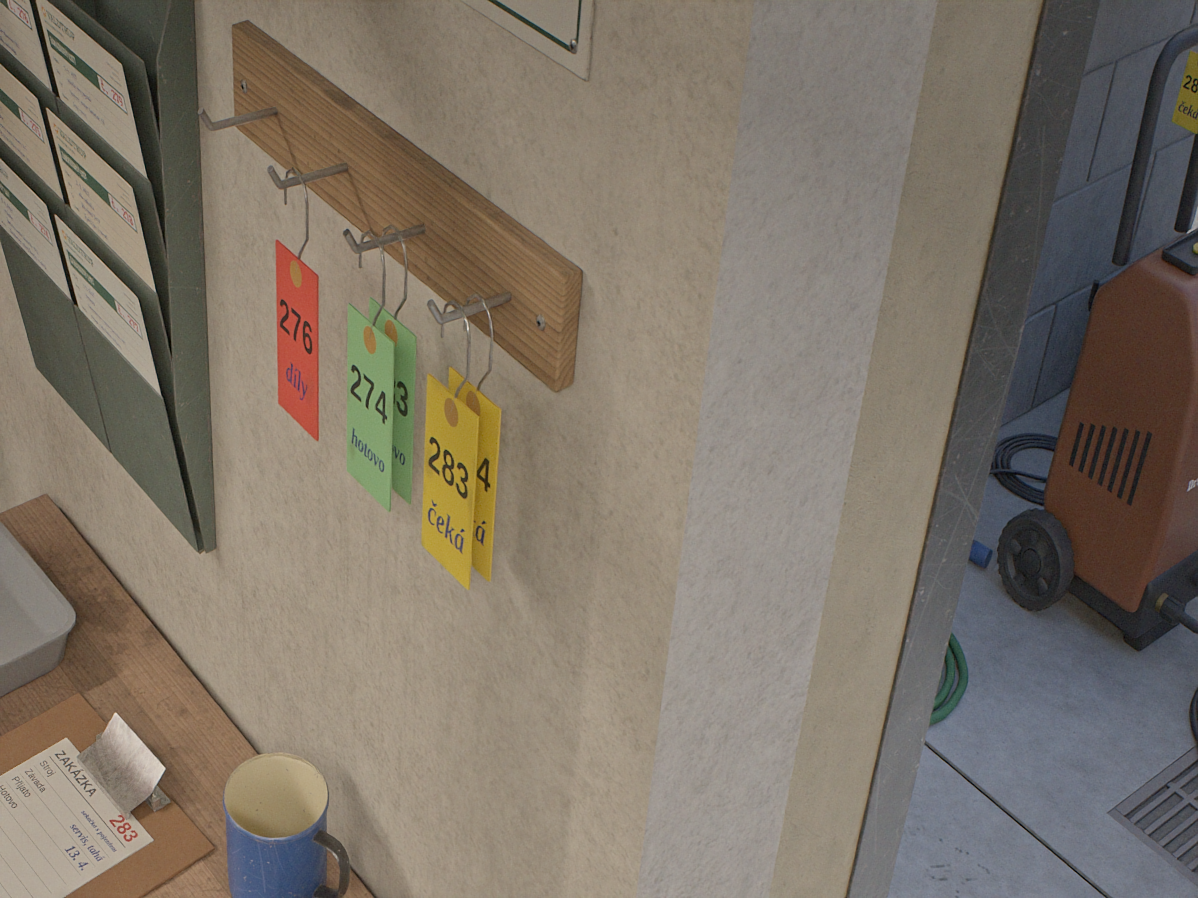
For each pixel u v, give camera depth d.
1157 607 3.213
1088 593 3.294
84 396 1.634
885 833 1.334
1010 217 1.052
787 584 1.094
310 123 1.178
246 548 1.499
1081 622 3.345
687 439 0.975
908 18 0.915
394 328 1.121
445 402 1.065
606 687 1.112
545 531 1.117
